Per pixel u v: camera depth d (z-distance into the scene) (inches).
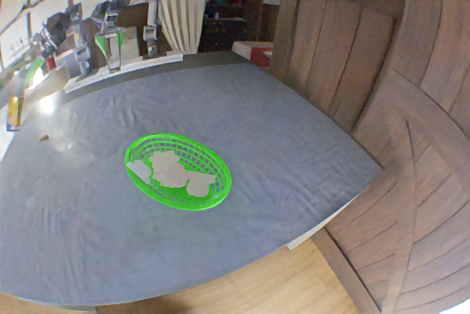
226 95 23.54
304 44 29.10
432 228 12.75
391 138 18.24
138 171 11.98
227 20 140.60
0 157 26.68
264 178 14.38
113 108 20.14
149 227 10.58
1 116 19.89
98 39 15.64
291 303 30.73
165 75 28.02
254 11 136.96
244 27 153.37
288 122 20.31
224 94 23.71
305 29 27.13
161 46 117.94
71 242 8.25
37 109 20.79
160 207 11.74
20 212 7.62
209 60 35.01
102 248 8.77
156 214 11.32
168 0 85.23
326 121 21.61
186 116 19.45
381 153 20.81
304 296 31.82
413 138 15.31
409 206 16.61
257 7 130.80
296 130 19.37
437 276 9.45
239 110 21.08
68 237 8.41
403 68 13.61
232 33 154.16
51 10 40.33
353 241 28.76
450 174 10.28
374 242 23.74
